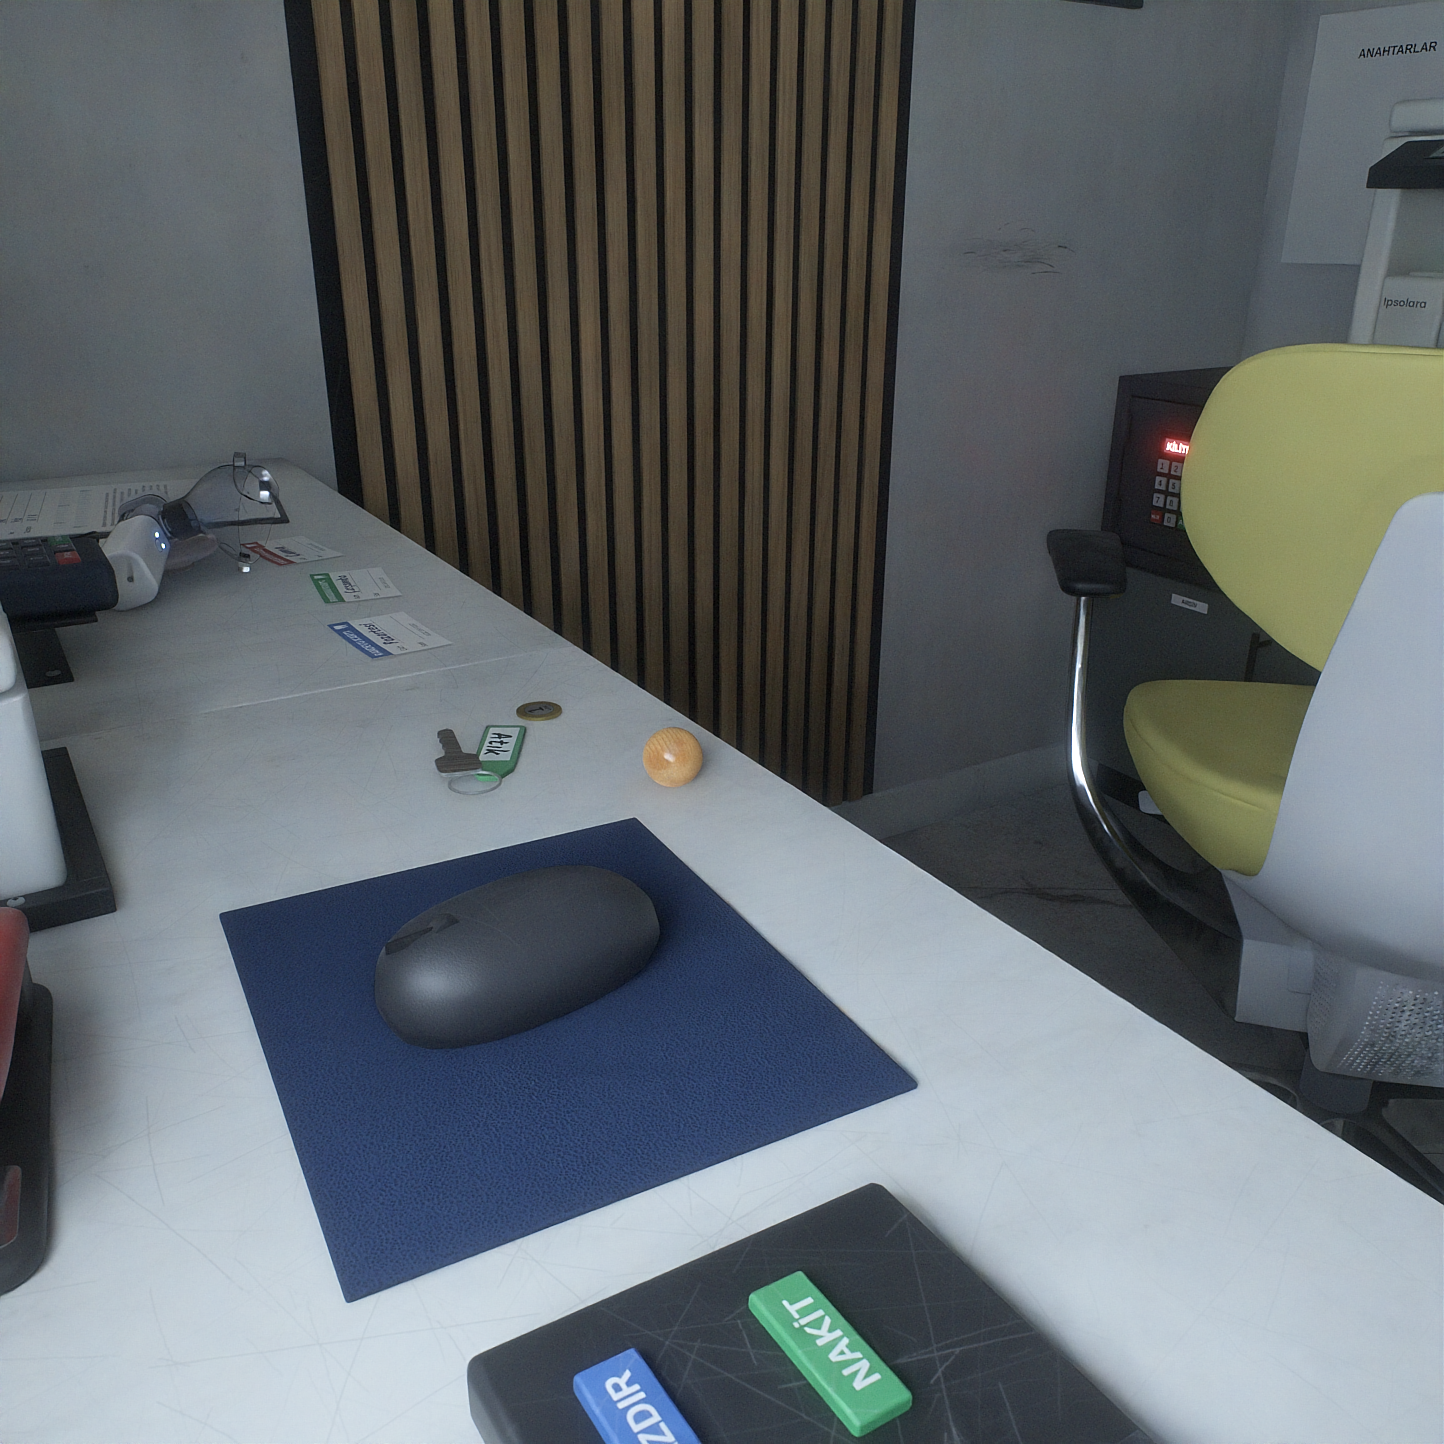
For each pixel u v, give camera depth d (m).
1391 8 1.855
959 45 1.754
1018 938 0.497
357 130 1.382
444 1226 0.351
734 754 0.663
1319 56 1.960
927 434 1.949
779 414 1.781
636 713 0.716
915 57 1.723
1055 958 0.484
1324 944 1.010
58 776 0.605
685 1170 0.372
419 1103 0.399
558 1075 0.412
